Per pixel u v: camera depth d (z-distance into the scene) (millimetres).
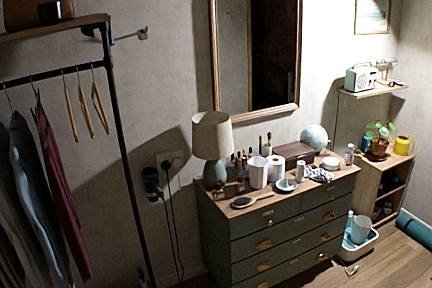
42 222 1084
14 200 1134
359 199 2535
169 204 1942
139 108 1613
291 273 2079
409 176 2555
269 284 2015
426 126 2291
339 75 2147
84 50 1370
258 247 1781
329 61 2055
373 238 2335
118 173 1706
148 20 1447
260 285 1951
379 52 2244
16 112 1122
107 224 1799
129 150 1682
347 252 2272
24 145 1177
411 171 2524
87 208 1700
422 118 2306
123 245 1910
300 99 2074
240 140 1988
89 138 1553
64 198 1176
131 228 1887
